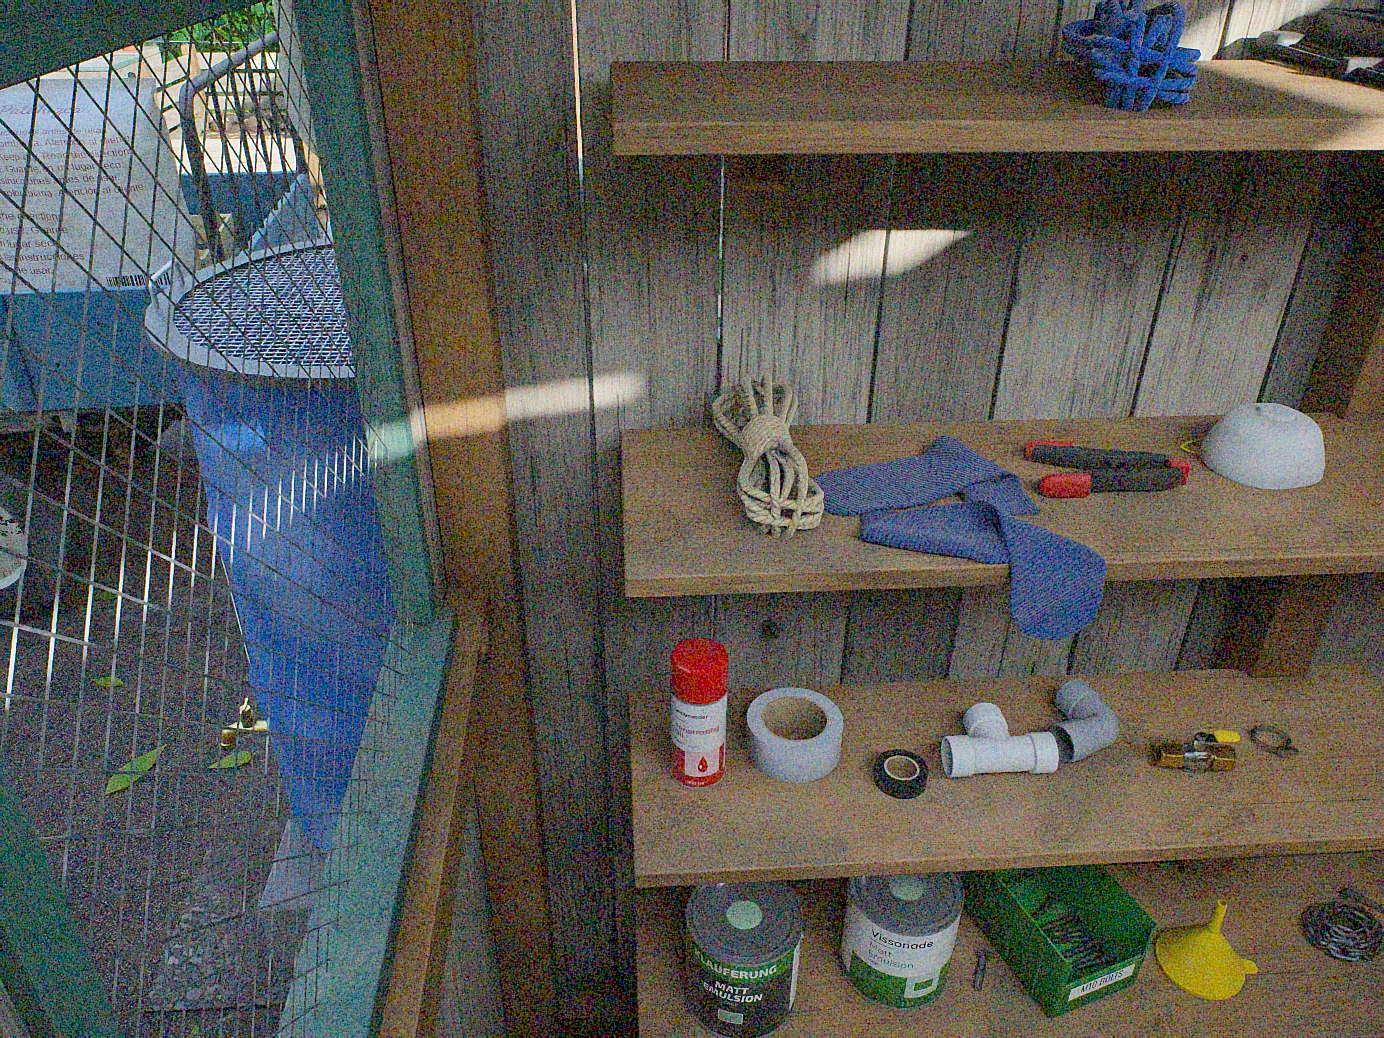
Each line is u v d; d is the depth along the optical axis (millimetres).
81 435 3350
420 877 882
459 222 1031
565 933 1703
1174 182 1142
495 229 1117
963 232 1155
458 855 973
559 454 1259
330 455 1304
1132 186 1141
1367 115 775
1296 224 1176
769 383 1124
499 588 1254
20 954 346
